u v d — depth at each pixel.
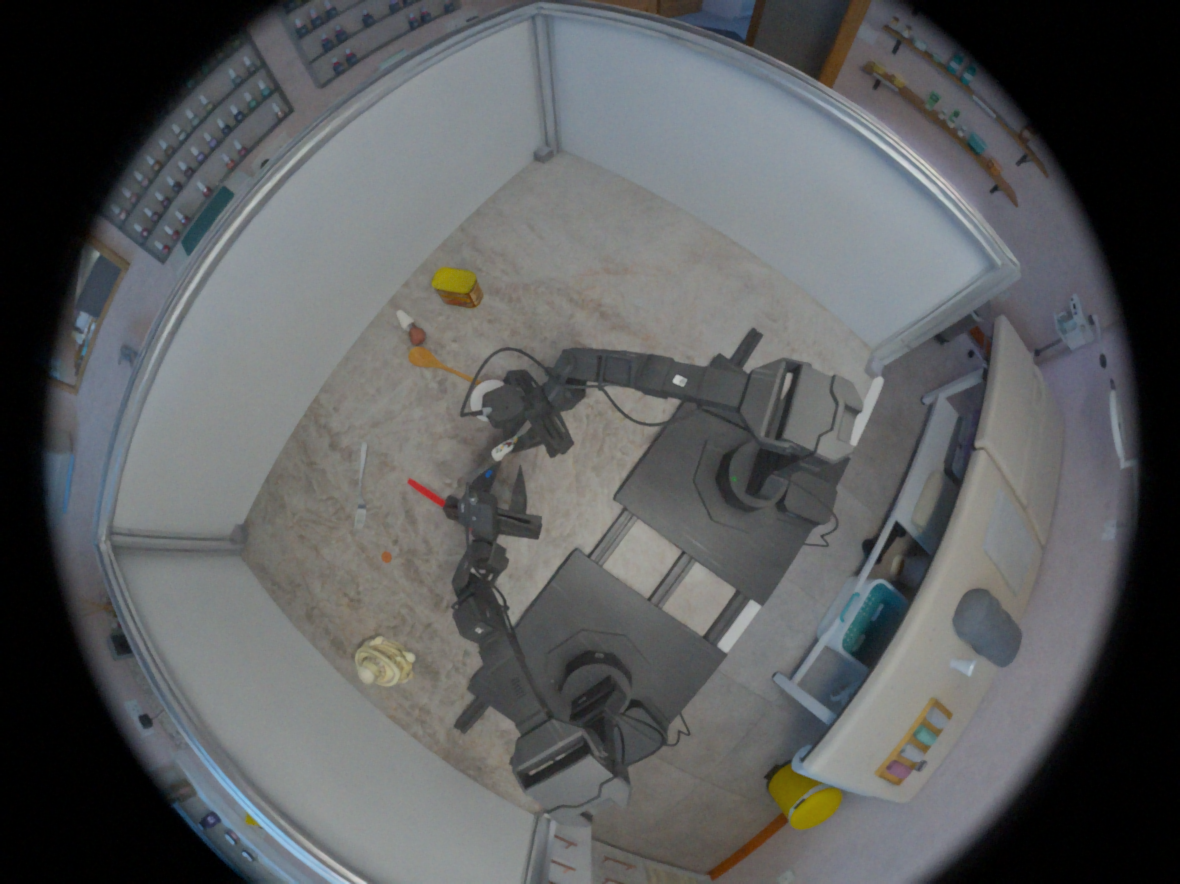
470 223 0.974
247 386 0.670
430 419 0.896
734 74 0.509
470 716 0.773
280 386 0.769
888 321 0.805
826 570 1.564
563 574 0.812
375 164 0.607
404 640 0.822
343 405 0.902
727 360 0.877
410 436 0.890
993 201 0.949
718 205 0.885
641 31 0.476
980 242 0.405
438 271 0.865
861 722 0.837
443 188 0.823
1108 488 0.545
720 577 0.810
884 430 1.654
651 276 0.947
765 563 0.813
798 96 0.448
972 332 1.729
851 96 1.137
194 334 0.466
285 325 0.684
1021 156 0.564
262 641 0.666
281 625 0.774
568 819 0.334
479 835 0.579
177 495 0.577
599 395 0.902
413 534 0.858
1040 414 0.981
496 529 0.622
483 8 0.812
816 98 0.433
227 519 0.785
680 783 1.422
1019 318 1.308
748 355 0.885
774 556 0.815
